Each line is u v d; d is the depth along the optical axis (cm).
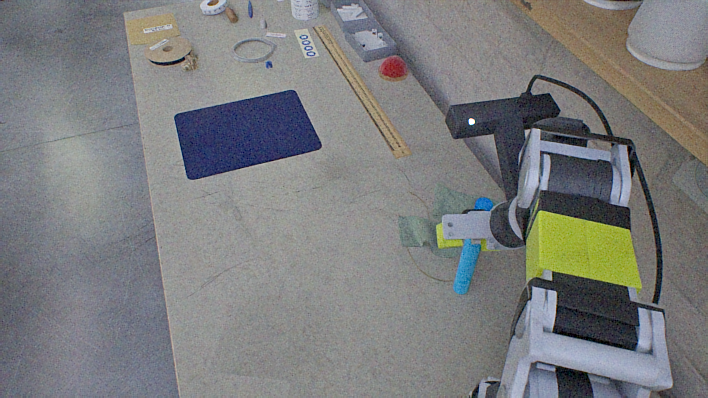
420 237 86.1
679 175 58.2
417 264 83.4
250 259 84.1
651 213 44.8
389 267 83.0
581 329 31.9
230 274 82.1
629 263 35.9
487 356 72.9
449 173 97.2
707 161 37.1
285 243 86.2
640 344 31.4
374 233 87.6
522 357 32.3
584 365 30.5
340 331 75.5
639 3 49.2
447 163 99.0
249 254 84.7
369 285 80.7
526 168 44.7
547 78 53.2
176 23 133.6
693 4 38.5
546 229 38.3
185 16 136.3
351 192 94.0
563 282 34.8
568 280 35.0
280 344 74.1
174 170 97.8
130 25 133.0
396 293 79.8
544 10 49.2
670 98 39.8
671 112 38.9
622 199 42.2
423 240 83.7
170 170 97.8
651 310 32.3
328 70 119.7
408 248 85.5
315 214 90.5
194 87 115.4
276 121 107.0
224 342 74.3
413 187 94.8
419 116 108.5
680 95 40.1
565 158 44.0
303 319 76.8
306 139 103.3
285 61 122.2
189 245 86.0
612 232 38.3
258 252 85.0
